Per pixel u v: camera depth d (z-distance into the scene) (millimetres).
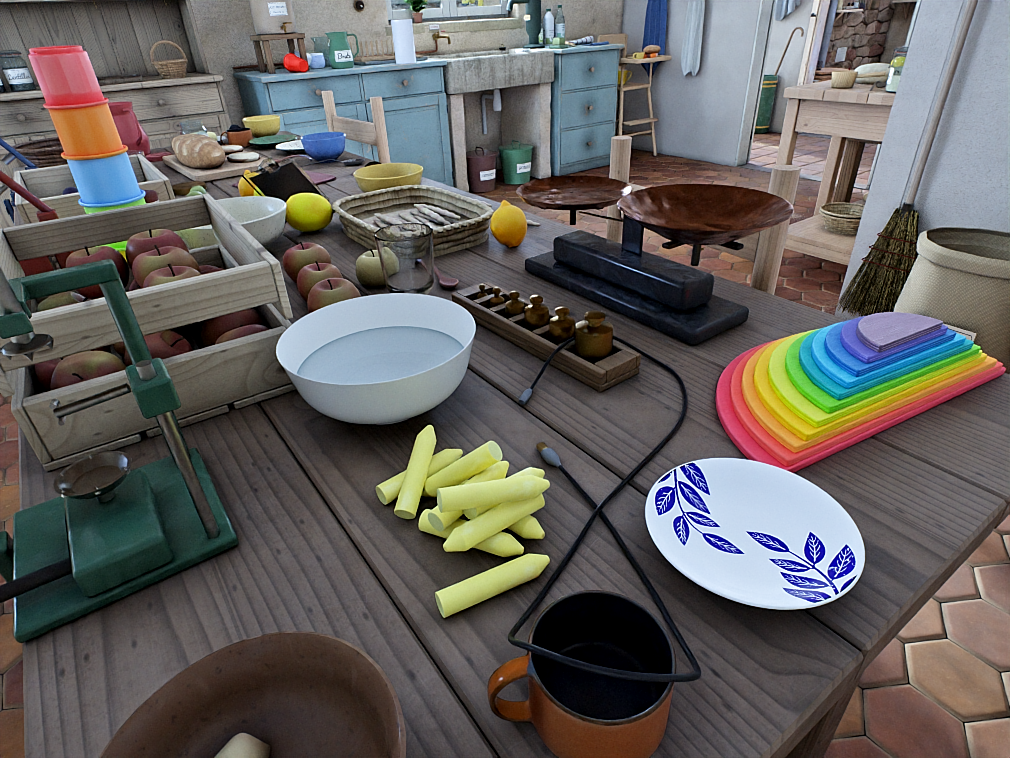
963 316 1742
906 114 1986
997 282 1662
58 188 1339
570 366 674
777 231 845
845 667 373
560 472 542
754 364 640
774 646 387
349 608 426
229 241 796
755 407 572
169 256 697
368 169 1414
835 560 417
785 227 844
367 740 324
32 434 552
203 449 595
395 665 387
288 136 2109
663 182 4410
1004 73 1753
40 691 382
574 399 641
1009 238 1827
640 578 438
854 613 404
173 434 420
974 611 1259
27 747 353
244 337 635
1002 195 1854
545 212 3887
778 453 526
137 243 739
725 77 4556
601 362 654
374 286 924
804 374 573
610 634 384
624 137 1056
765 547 446
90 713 369
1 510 1661
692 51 4639
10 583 418
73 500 477
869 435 562
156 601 439
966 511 479
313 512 511
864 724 1084
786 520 463
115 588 436
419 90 3768
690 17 4559
